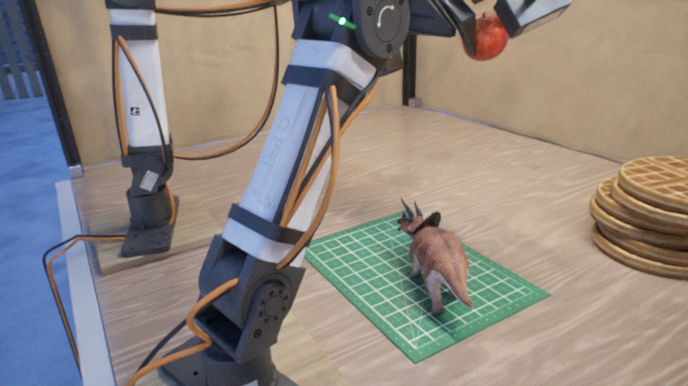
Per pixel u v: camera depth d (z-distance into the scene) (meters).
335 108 0.388
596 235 0.719
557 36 1.083
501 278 0.653
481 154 1.106
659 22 0.901
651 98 0.944
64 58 1.056
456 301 0.611
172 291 0.664
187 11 0.750
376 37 0.409
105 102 1.122
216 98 1.252
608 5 0.966
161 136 0.702
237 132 1.310
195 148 1.246
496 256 0.707
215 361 0.422
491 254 0.713
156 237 0.758
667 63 0.906
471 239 0.756
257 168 0.433
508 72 1.220
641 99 0.960
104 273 0.707
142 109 0.722
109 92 1.117
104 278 0.702
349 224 0.820
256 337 0.409
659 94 0.930
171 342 0.569
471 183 0.957
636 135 0.985
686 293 0.611
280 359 0.514
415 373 0.507
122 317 0.617
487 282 0.646
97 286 0.684
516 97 1.209
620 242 0.675
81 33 1.058
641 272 0.656
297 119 0.415
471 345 0.541
